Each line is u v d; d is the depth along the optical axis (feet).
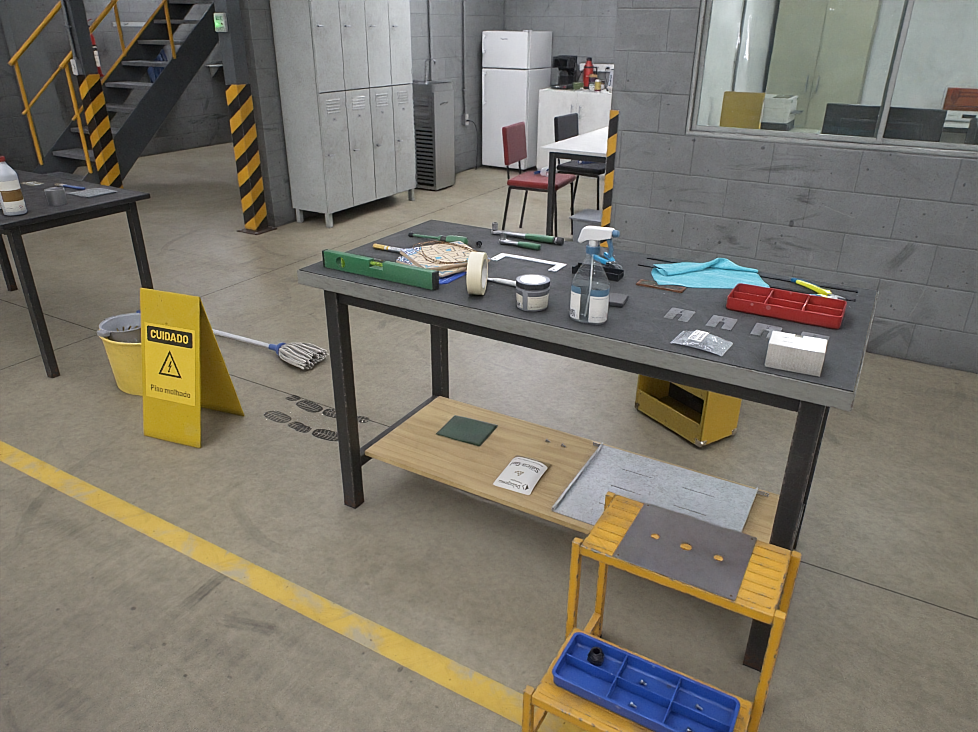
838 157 11.147
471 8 24.576
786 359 4.885
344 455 7.749
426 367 11.308
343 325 7.112
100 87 19.921
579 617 6.570
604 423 9.772
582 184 24.367
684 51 11.698
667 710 4.673
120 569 7.087
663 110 12.208
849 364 5.016
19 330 12.496
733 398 9.156
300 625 6.452
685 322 5.697
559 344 5.874
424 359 11.576
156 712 5.627
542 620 6.533
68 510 7.930
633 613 6.621
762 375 4.904
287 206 19.122
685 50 11.685
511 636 6.359
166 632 6.363
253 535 7.575
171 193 22.497
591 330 5.530
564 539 7.563
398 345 12.069
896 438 9.488
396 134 20.361
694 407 9.946
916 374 11.246
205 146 30.937
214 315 13.218
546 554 7.347
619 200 13.191
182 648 6.203
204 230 18.567
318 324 12.873
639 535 5.213
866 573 7.136
